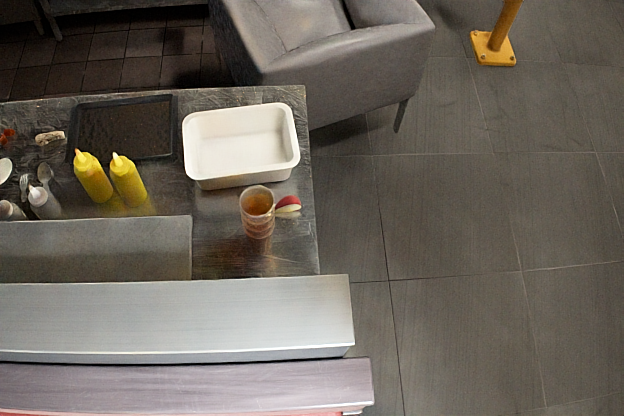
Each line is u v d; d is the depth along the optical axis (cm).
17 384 94.7
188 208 130.5
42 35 272.7
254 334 90.2
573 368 208.0
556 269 228.0
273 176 131.4
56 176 132.2
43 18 278.7
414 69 206.9
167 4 258.0
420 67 207.7
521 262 228.7
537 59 283.9
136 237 101.9
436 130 257.0
